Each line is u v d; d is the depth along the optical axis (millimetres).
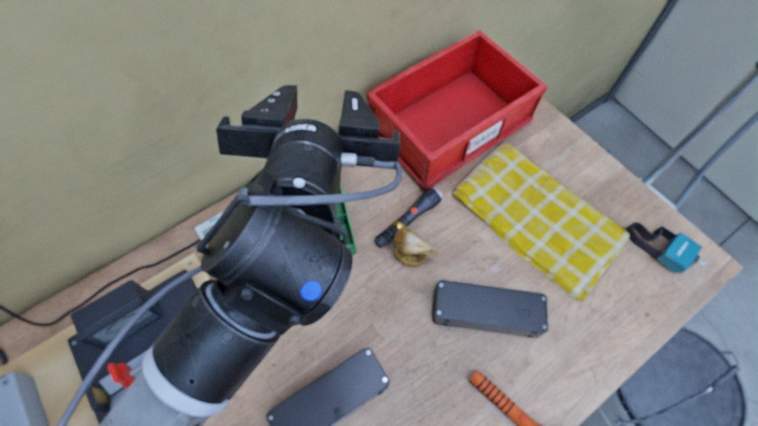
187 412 246
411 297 795
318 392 682
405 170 923
